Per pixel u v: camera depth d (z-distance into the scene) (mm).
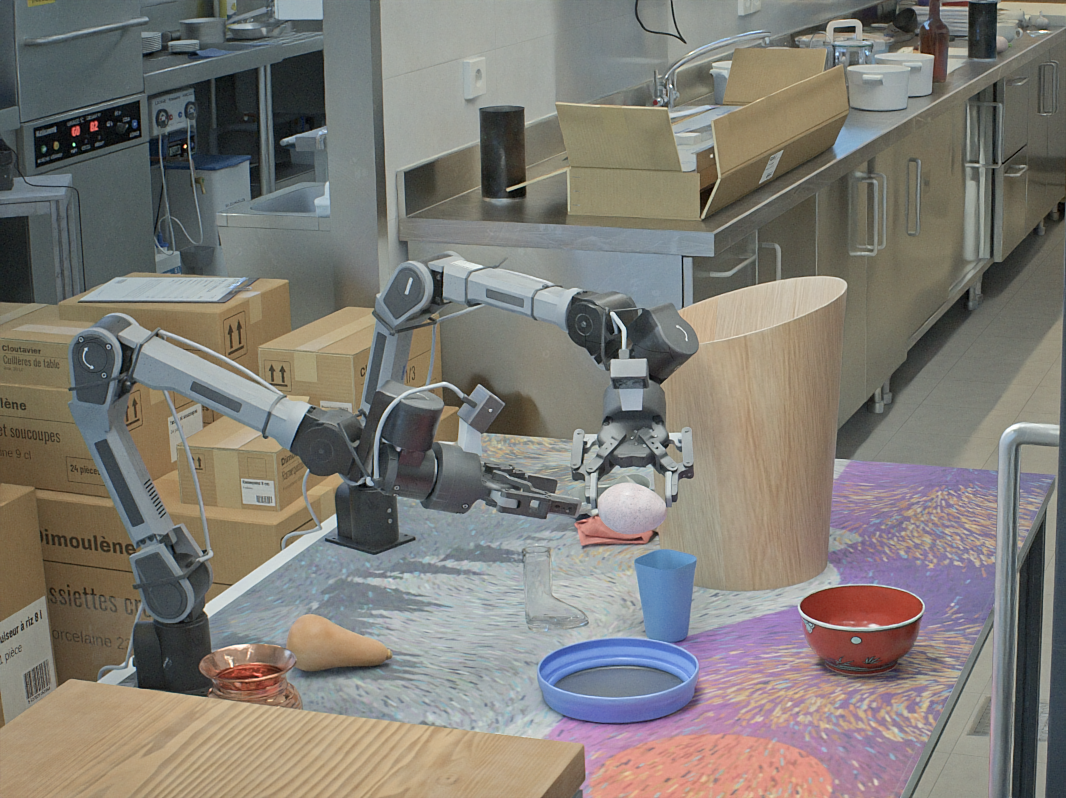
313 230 4540
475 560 2842
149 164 7008
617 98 5677
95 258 6740
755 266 4803
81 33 6426
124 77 6817
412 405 2281
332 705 2371
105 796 1649
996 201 7615
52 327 3862
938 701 2399
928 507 3066
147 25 8189
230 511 3734
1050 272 8279
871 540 2928
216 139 8661
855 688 2435
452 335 4553
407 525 2978
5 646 3640
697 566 2742
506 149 4655
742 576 2730
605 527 2897
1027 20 8466
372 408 2291
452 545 2899
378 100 4375
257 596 2700
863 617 2559
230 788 1673
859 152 5438
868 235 5796
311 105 8582
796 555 2747
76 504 3781
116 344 2270
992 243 7678
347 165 4398
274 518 3699
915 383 6686
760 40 6949
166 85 7078
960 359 6976
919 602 2509
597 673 2465
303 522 3773
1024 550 2936
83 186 6635
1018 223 7946
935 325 7429
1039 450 5996
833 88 5267
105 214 6775
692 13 6273
